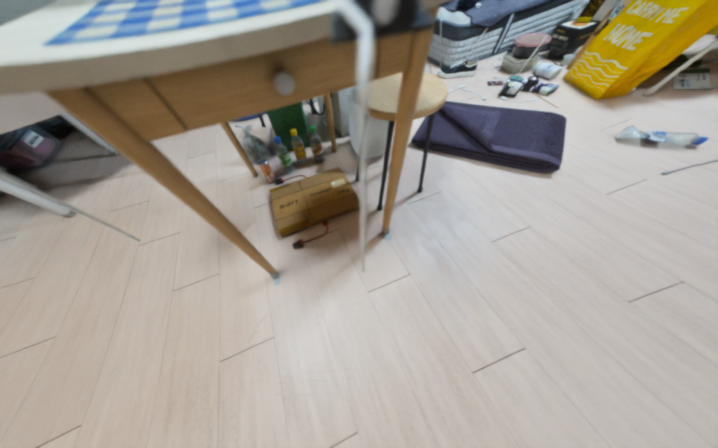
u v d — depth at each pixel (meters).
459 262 0.789
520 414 0.553
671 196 0.866
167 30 0.254
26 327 0.824
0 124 0.896
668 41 1.051
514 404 0.563
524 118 1.122
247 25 0.248
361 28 0.158
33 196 1.023
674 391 0.567
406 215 0.938
